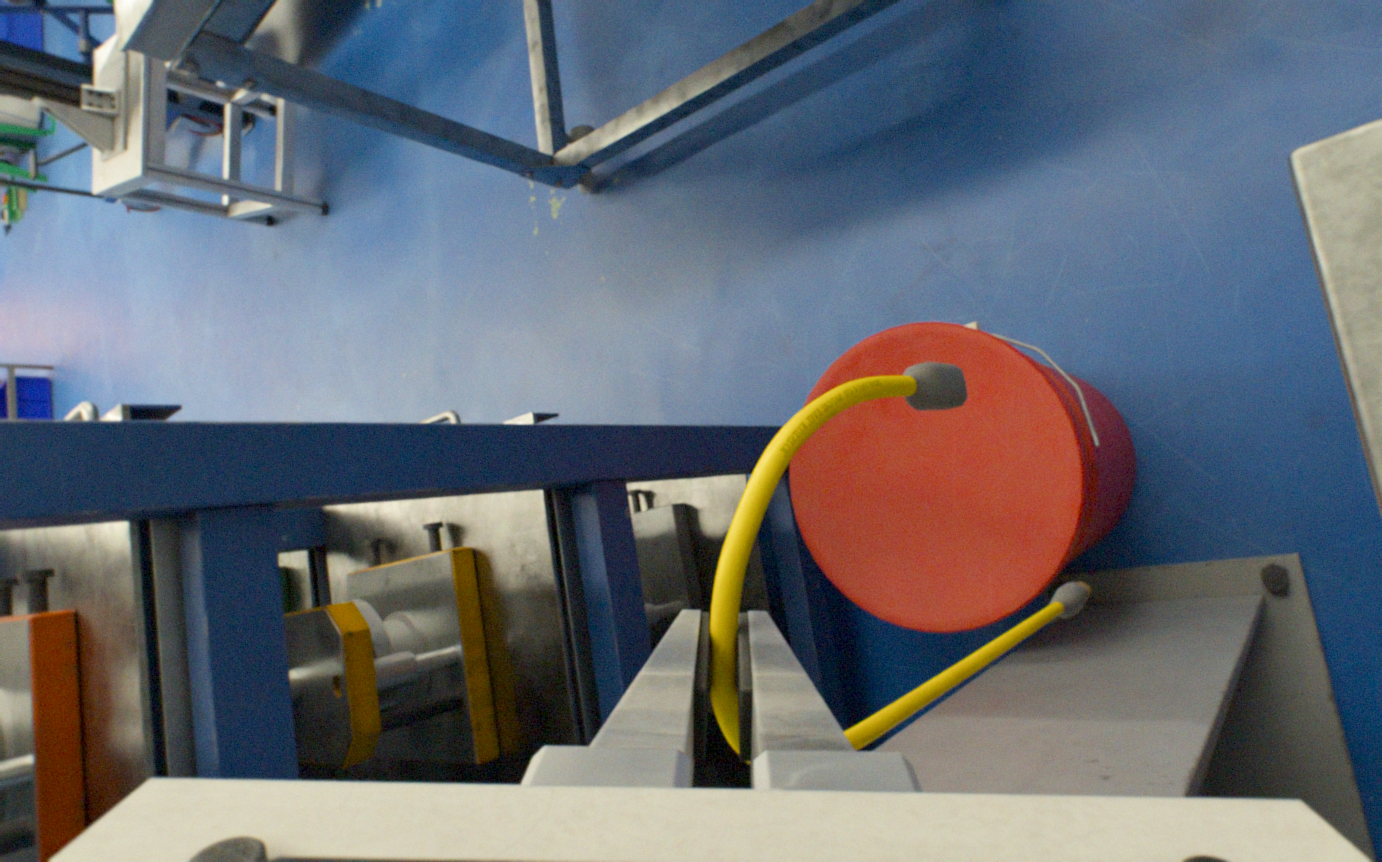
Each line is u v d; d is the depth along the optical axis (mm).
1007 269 1060
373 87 2147
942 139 1117
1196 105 920
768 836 69
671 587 1146
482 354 1832
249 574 538
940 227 1120
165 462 505
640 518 1186
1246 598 856
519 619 842
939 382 205
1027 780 440
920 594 764
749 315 1337
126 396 3616
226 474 531
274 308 2570
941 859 66
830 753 93
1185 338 929
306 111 2411
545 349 1685
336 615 779
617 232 1541
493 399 1806
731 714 150
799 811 72
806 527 844
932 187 1127
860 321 1203
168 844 67
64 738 605
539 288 1696
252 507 549
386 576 962
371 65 2154
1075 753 470
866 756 92
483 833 69
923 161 1136
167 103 2488
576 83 1615
